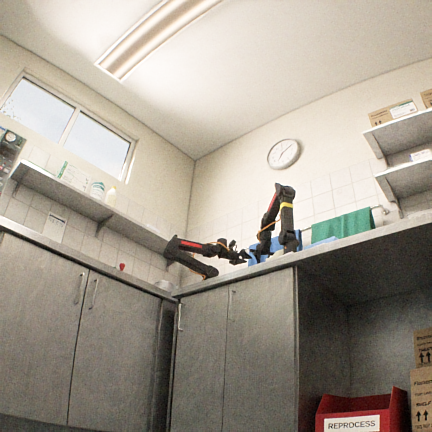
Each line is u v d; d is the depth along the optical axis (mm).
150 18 1881
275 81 2495
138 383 1690
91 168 2441
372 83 2295
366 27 1871
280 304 1478
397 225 1204
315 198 2327
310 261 1465
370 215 1940
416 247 1287
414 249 1303
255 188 2751
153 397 1746
